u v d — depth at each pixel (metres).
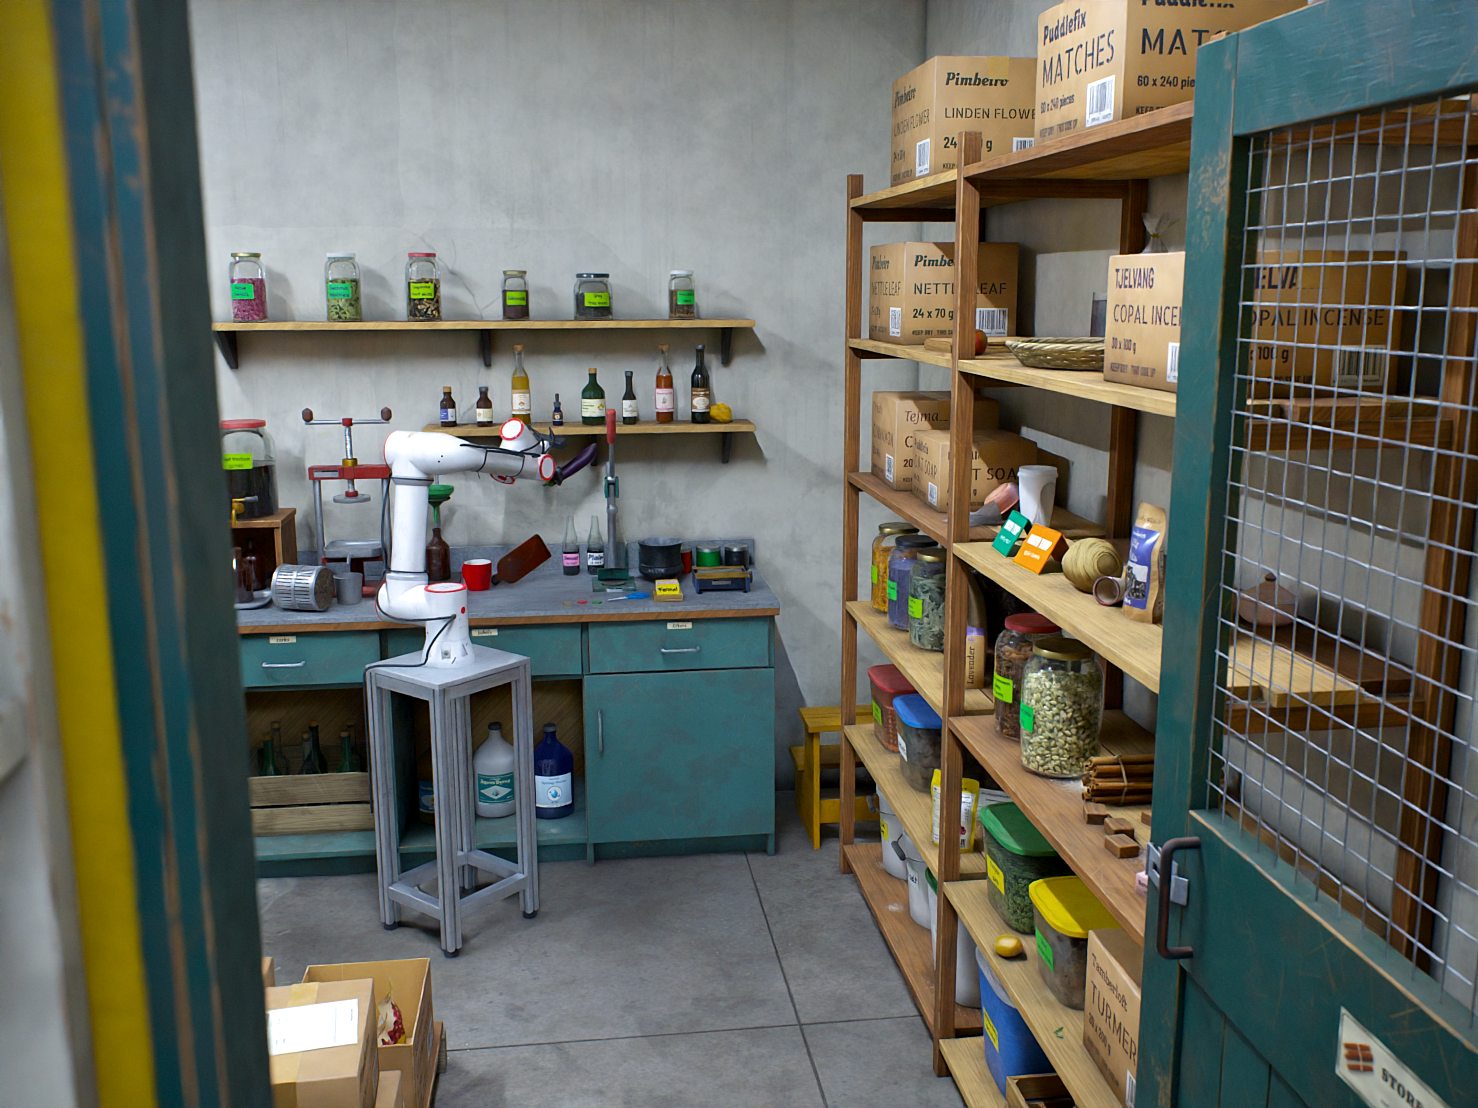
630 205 4.451
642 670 4.163
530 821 3.885
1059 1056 2.356
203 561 0.511
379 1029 2.821
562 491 4.603
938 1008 3.108
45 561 0.478
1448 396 1.804
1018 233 3.617
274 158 4.279
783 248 4.544
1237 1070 1.528
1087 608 2.308
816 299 4.592
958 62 3.102
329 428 4.461
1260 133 1.423
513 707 3.816
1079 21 2.235
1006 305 3.481
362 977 3.059
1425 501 1.929
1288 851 2.262
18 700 0.459
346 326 4.212
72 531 0.478
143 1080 0.520
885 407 3.712
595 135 4.394
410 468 3.716
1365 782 2.095
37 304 0.462
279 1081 2.167
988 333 3.489
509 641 4.091
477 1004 3.464
